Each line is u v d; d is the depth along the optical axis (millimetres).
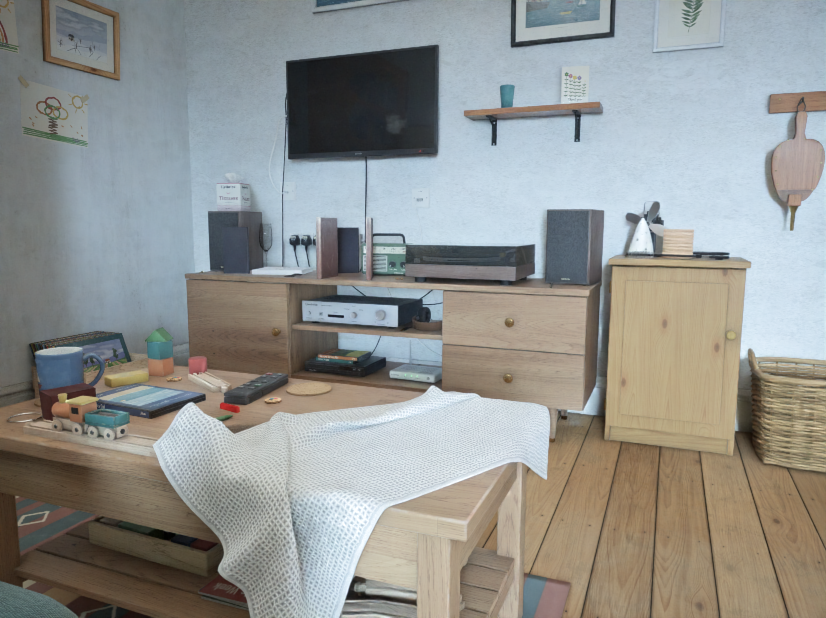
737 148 2311
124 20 2811
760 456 2110
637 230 2256
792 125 2239
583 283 2252
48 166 2508
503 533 1199
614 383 2244
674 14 2326
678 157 2388
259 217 2953
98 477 1013
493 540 1565
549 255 2290
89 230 2701
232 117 3111
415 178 2792
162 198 3077
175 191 3154
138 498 985
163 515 970
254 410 1175
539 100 2554
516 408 1185
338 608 845
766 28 2233
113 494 1005
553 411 2251
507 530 1195
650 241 2244
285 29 2944
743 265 2036
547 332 2173
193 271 3304
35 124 2447
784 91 2236
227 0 3042
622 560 1474
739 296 2062
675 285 2127
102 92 2724
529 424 1085
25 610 299
